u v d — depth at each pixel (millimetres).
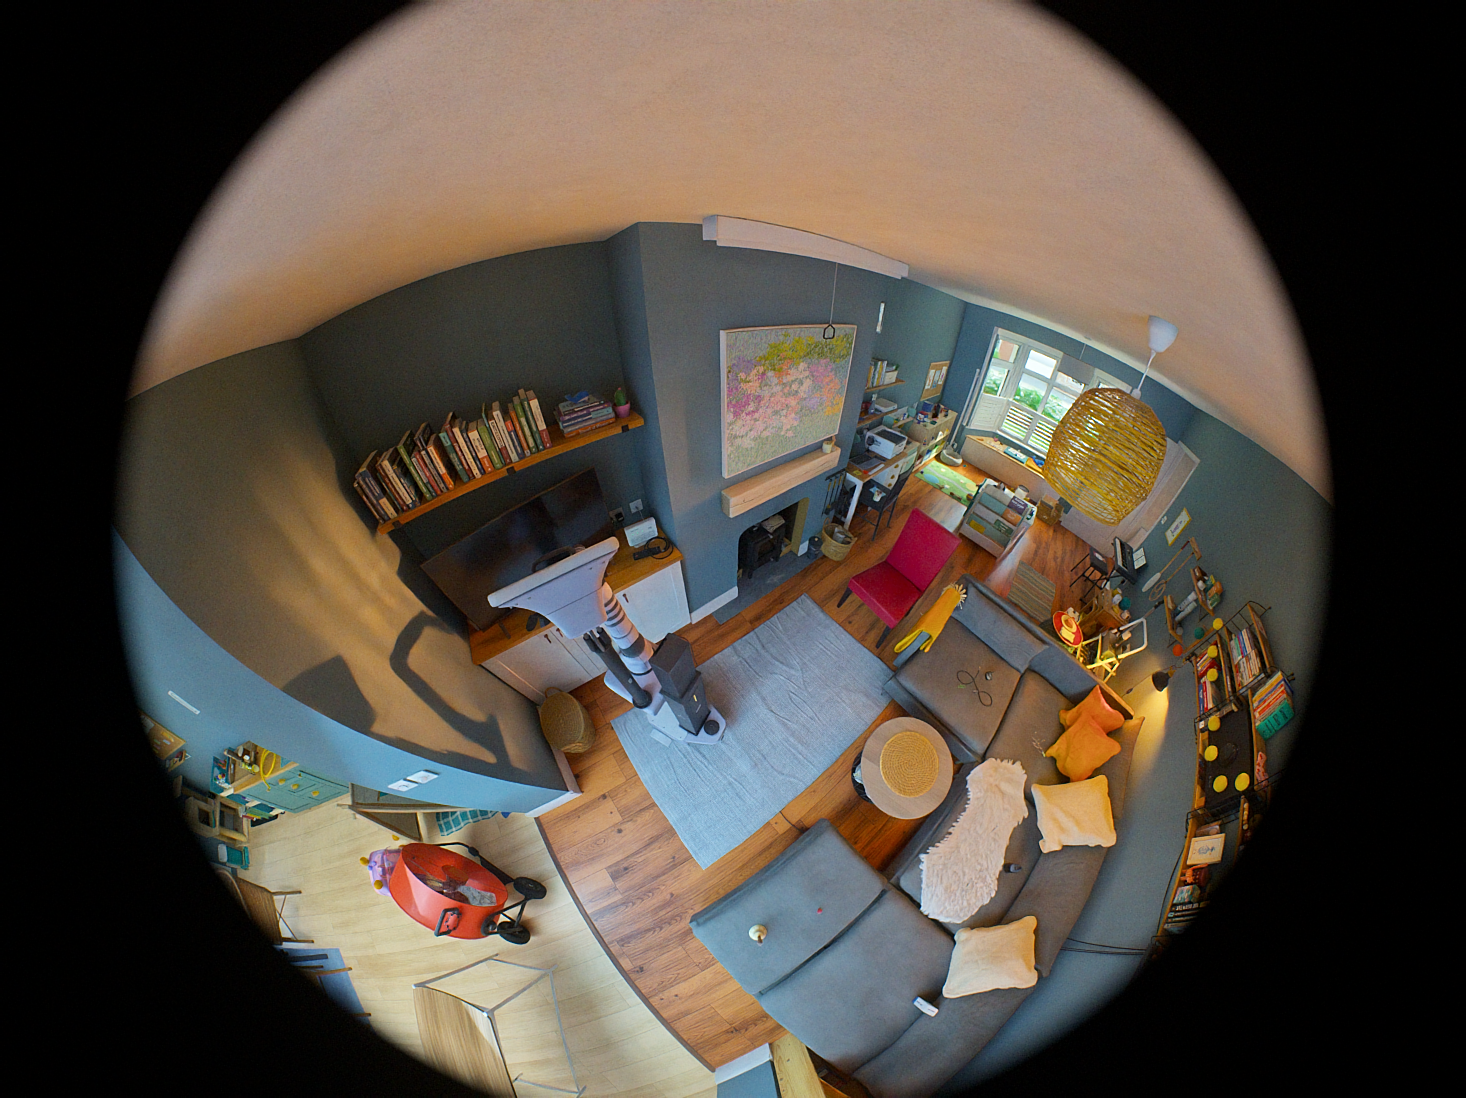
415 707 713
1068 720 1200
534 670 1670
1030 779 1084
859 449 3117
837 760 1719
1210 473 889
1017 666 1629
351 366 671
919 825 1311
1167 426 1626
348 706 431
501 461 1129
